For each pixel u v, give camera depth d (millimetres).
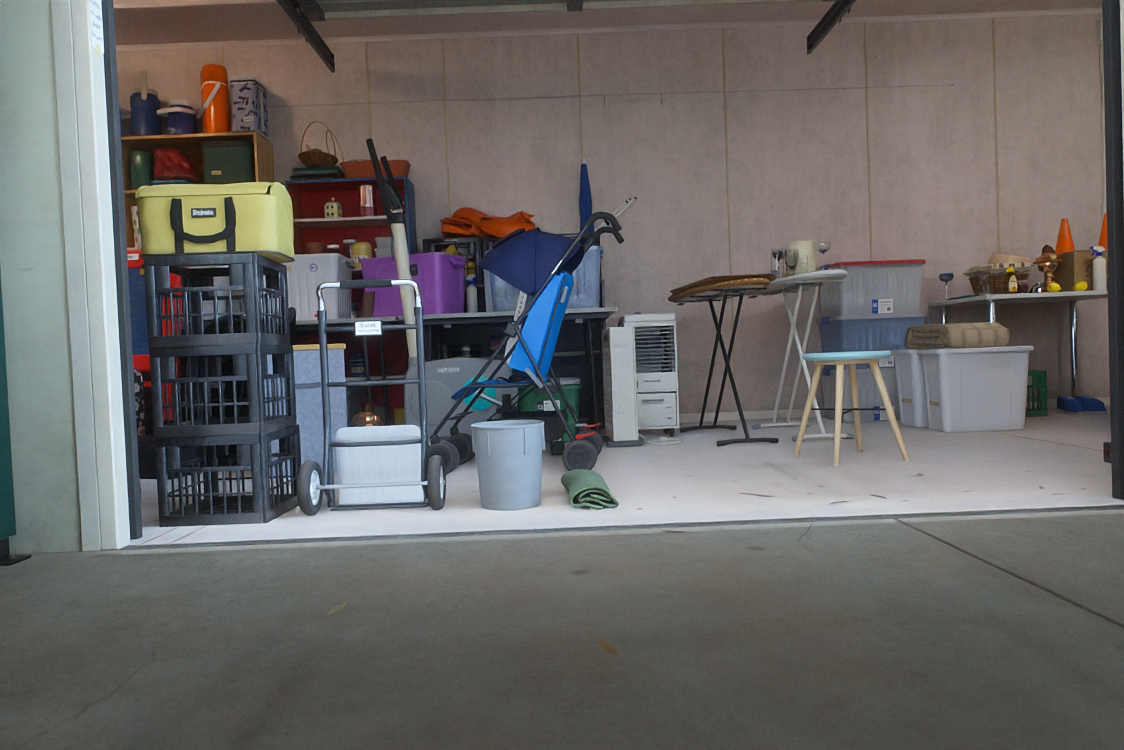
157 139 4926
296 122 5198
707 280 3942
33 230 2124
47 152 2118
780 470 3065
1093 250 4586
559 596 1572
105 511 2142
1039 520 2058
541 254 3208
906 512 2219
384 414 5081
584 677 1173
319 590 1682
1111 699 1035
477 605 1536
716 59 5202
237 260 2406
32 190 2121
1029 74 5216
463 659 1262
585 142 5212
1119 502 2238
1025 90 5219
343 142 5203
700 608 1465
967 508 2239
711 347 5255
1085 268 4648
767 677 1147
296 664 1269
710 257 5238
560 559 1858
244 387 4151
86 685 1218
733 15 5067
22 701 1167
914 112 5219
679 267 5239
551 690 1132
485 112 5203
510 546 2006
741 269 5241
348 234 5210
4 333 2131
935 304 5130
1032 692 1064
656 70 5202
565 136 5210
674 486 2798
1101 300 5261
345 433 2621
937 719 999
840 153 5224
